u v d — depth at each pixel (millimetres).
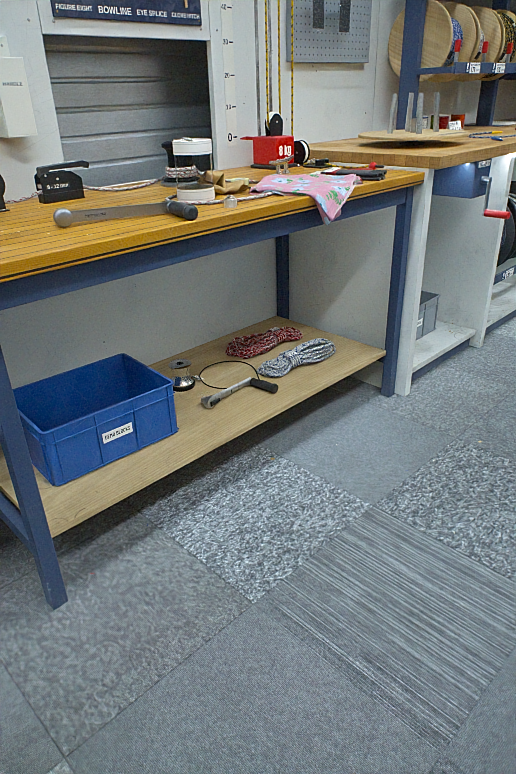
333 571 1443
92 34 1603
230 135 2054
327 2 2176
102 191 1694
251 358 2140
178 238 1238
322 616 1321
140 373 1749
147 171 2103
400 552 1495
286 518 1628
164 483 1793
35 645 1276
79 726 1108
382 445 1945
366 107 2580
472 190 2035
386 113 2697
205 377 2009
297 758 1042
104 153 1963
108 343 1967
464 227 2483
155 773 1027
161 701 1148
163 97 2055
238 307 2366
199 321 2235
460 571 1430
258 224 1444
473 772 1011
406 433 2007
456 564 1451
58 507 1395
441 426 2041
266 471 1833
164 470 1520
